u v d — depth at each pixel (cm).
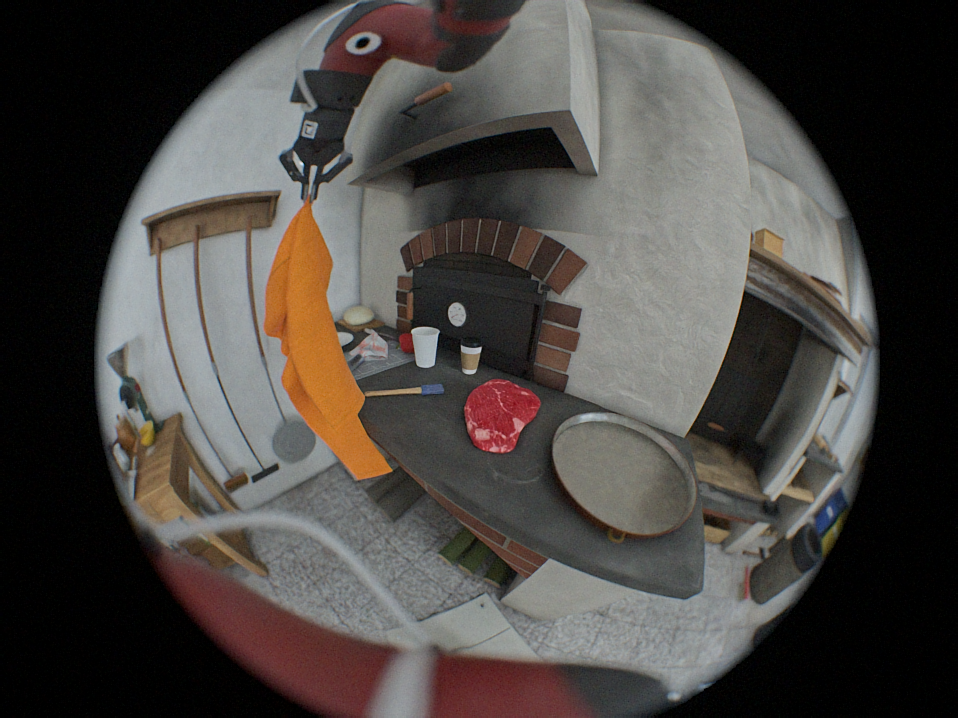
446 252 73.8
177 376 33.5
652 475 36.1
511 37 13.5
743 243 26.0
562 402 60.7
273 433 88.3
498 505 31.3
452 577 79.6
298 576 54.4
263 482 82.4
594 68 21.5
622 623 48.9
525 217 55.9
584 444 45.2
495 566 82.8
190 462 37.1
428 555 89.0
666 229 37.4
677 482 33.4
